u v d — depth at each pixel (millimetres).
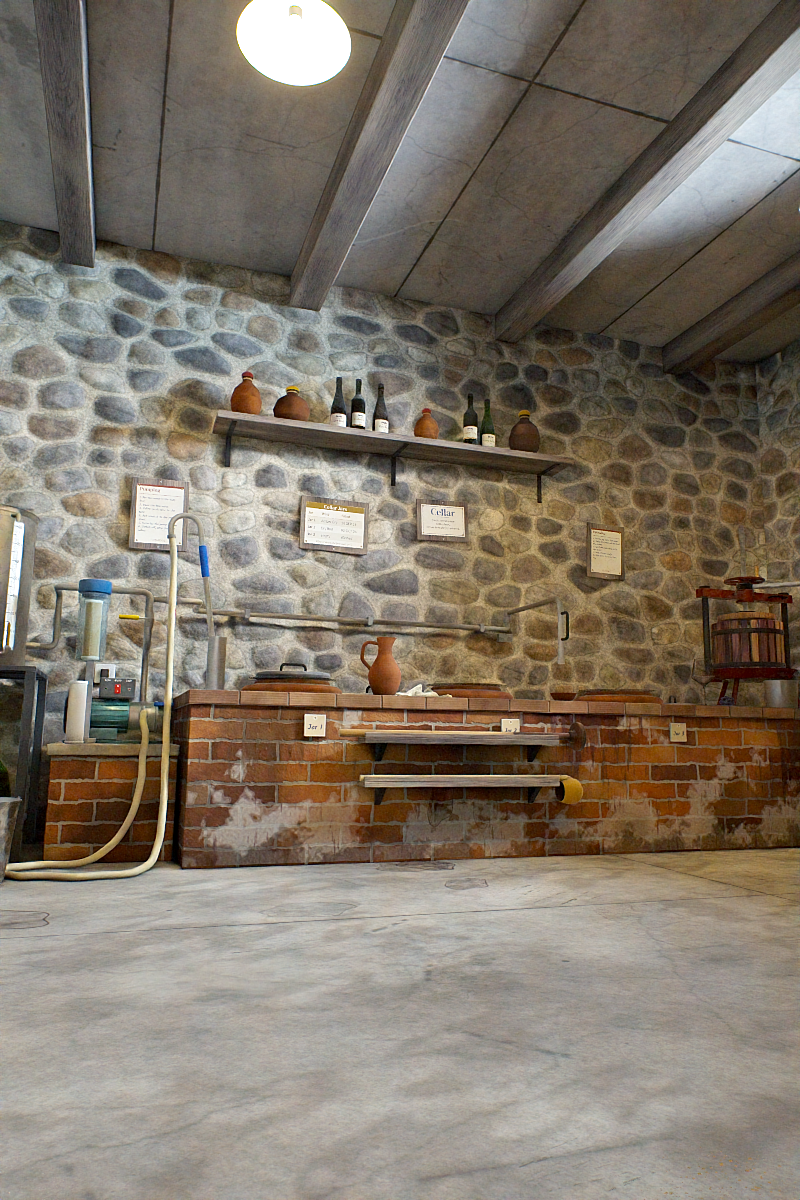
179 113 3175
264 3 2280
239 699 3005
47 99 2901
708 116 2953
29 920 2069
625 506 4764
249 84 3028
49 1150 940
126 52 2893
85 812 2984
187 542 3918
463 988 1567
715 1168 923
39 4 2521
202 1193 857
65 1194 851
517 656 4402
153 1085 1117
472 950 1846
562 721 3422
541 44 2833
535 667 4424
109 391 3915
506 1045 1281
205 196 3665
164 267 4075
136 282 4019
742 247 3983
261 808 2982
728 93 2858
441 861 3144
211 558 3957
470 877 2798
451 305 4561
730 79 2852
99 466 3850
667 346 4942
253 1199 848
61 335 3880
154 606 3831
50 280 3893
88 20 2765
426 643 4247
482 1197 858
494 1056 1236
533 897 2466
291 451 4155
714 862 3227
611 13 2708
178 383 4030
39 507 3730
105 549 3806
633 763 3502
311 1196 855
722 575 4909
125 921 2074
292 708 3071
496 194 3621
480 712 3311
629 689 4591
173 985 1558
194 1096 1085
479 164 3433
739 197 3616
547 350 4745
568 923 2128
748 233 3872
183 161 3442
